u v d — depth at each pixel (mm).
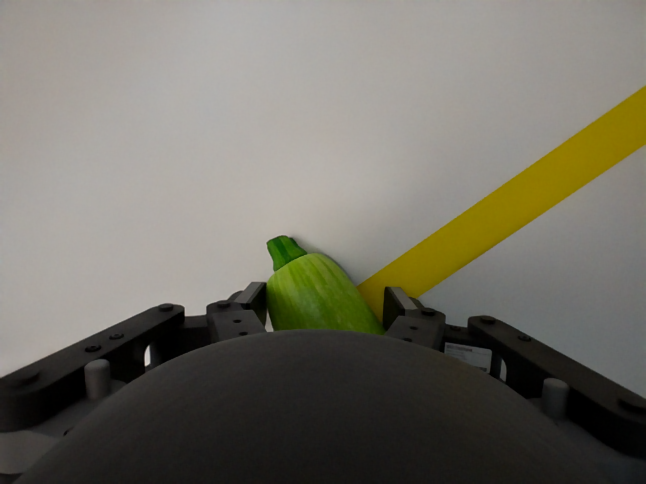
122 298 200
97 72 192
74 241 201
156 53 186
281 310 148
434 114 170
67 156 198
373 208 177
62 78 195
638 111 157
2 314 212
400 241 176
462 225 172
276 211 184
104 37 190
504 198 168
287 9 175
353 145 176
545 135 164
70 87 194
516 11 161
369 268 179
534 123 164
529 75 163
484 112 167
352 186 178
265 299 164
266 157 182
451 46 166
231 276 190
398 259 177
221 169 186
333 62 174
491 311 173
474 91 166
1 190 205
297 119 179
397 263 177
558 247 167
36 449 66
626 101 158
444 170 171
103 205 197
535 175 165
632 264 163
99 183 196
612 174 161
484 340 105
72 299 204
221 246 189
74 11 191
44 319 208
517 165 166
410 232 175
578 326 168
